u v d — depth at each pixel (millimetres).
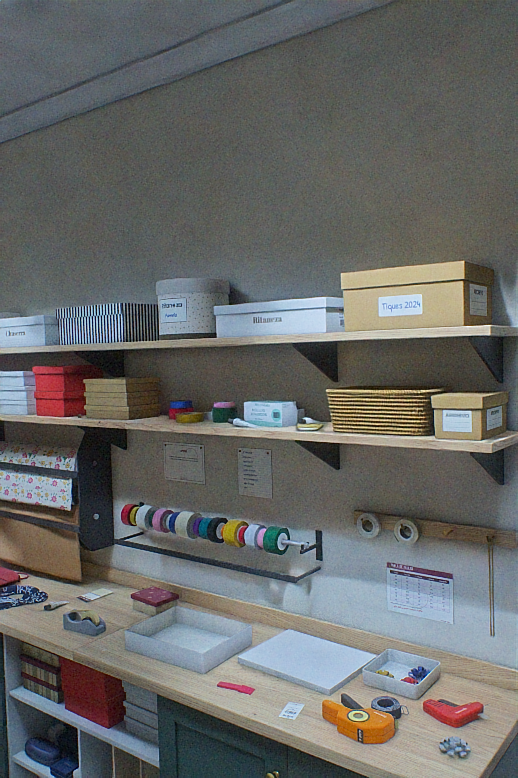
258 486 2387
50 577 2962
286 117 2237
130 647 2195
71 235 2929
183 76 2487
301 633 2253
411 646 2052
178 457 2613
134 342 2338
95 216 2829
